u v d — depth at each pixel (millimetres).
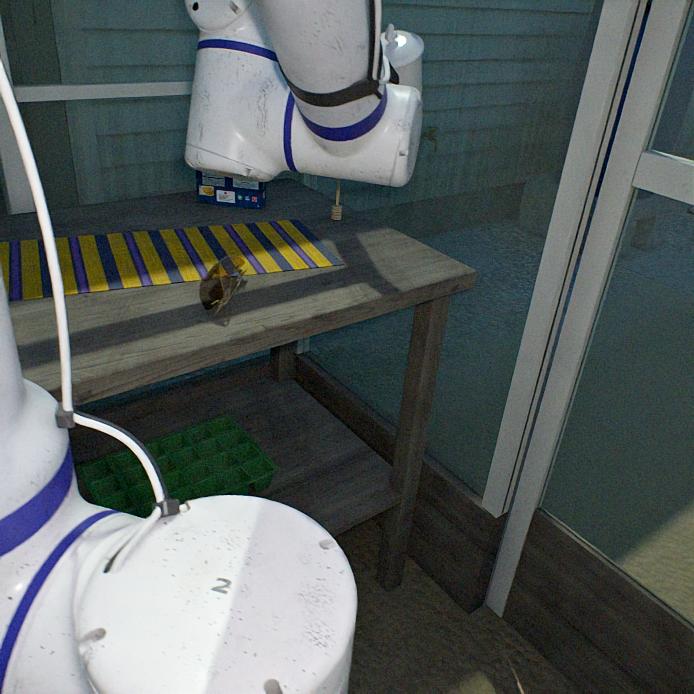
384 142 629
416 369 1179
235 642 342
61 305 358
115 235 1092
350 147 628
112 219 1159
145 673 323
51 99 1128
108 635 340
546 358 1118
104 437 1408
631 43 865
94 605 354
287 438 1451
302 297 947
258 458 1312
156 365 778
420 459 1299
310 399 1588
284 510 426
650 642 1119
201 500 429
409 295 1006
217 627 348
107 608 353
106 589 364
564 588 1250
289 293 955
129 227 1132
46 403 411
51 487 384
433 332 1135
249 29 644
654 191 906
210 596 365
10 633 361
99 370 746
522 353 1121
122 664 327
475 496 1335
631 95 897
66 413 391
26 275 938
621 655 1179
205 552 391
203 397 1624
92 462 1265
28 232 1079
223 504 427
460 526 1377
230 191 1249
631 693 1183
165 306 891
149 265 999
